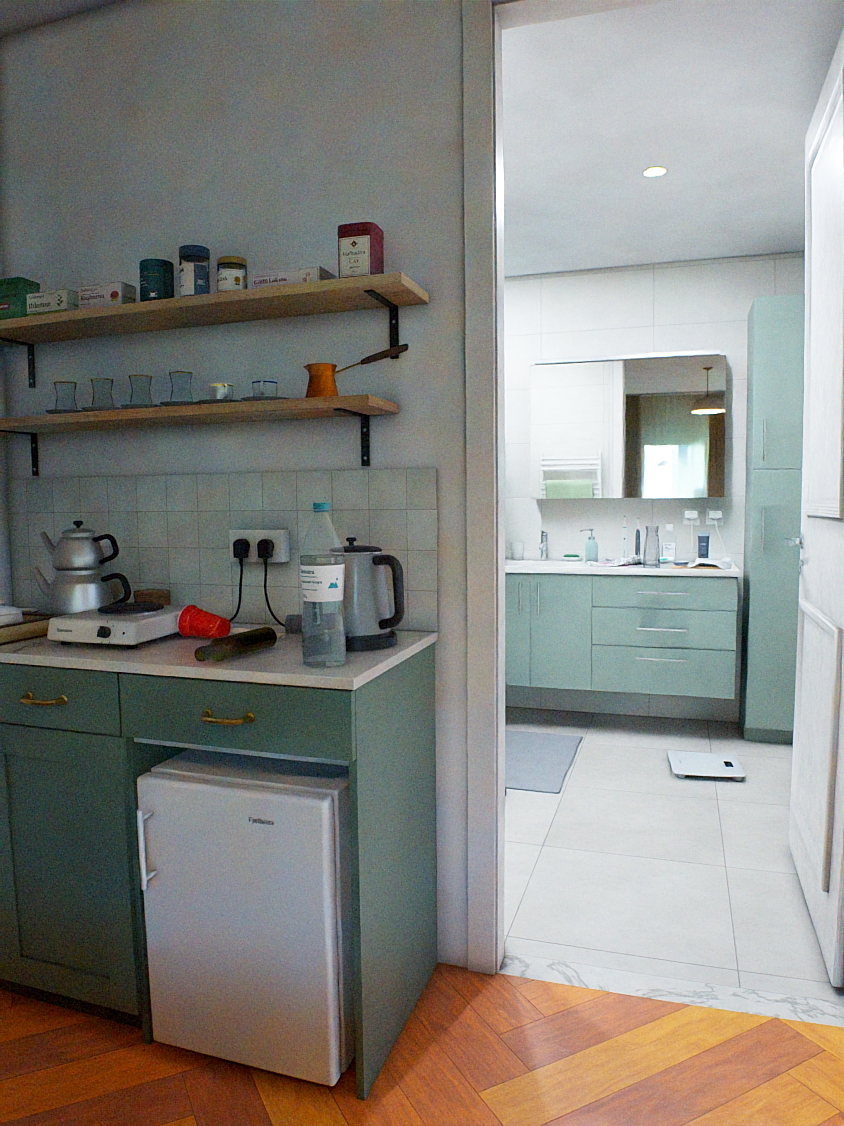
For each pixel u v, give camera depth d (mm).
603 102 2385
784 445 3612
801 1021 1744
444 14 1809
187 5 2020
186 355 2105
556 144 2684
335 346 1967
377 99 1878
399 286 1721
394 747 1673
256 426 2056
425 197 1862
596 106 2411
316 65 1920
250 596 2091
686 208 3289
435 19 1817
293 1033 1547
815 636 2232
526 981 1933
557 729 4087
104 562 2087
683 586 3743
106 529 2222
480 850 1943
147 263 1932
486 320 1827
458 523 1905
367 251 1749
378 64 1870
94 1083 1577
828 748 1999
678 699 4247
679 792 3179
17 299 2100
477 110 1791
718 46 2064
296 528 2030
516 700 4536
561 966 1994
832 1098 1503
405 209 1880
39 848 1736
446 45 1814
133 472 2191
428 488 1909
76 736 1662
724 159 2792
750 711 3758
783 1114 1468
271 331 2020
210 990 1603
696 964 1986
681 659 3737
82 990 1724
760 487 3661
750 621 3725
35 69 2191
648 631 3813
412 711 1785
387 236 1900
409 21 1837
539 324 4314
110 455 2211
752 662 3737
